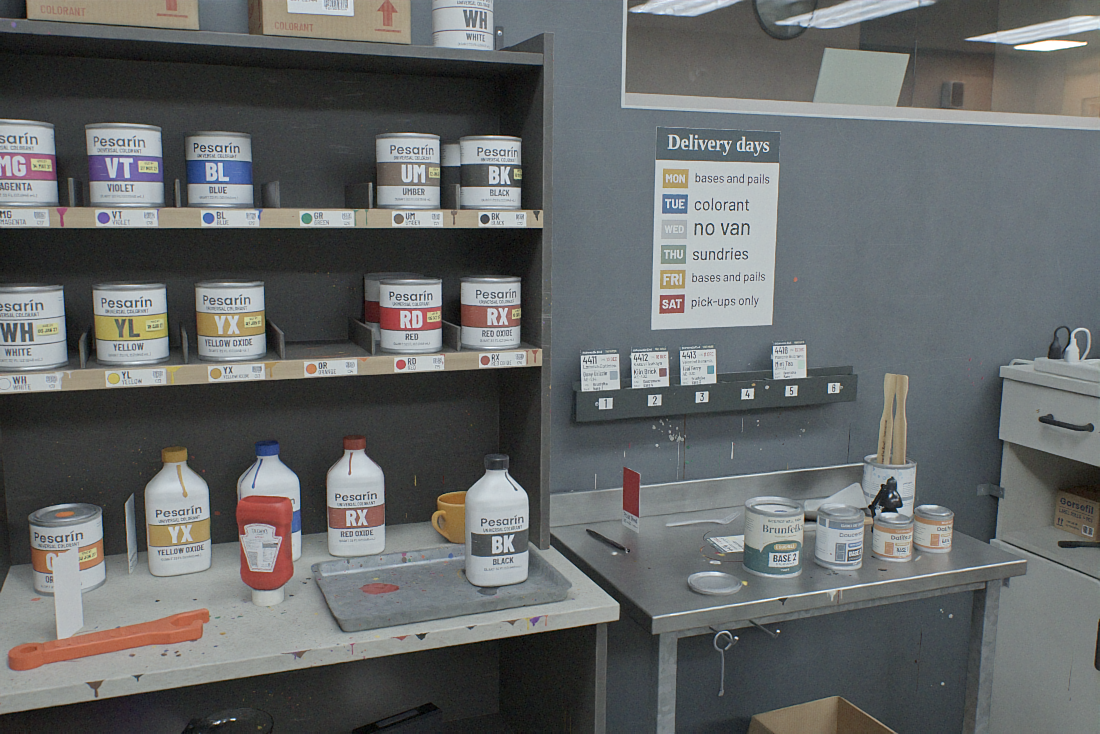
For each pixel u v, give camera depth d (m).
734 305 2.213
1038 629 2.422
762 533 1.815
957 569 1.876
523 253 1.842
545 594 1.590
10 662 1.355
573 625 1.573
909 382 2.422
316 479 1.909
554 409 2.097
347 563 1.707
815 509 2.209
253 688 1.928
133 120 1.703
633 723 2.287
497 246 1.967
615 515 2.149
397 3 1.600
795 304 2.271
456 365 1.725
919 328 2.408
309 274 1.847
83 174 1.688
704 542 2.015
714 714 2.365
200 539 1.706
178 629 1.440
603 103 2.033
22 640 1.446
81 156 1.683
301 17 1.552
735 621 1.751
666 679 1.712
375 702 2.022
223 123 1.754
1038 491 2.564
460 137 1.908
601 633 1.617
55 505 1.751
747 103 2.276
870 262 2.328
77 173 1.685
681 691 2.321
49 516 1.627
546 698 1.848
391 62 1.687
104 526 1.786
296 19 1.549
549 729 1.841
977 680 1.983
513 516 1.639
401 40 1.611
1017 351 2.530
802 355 2.252
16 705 1.297
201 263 1.777
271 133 1.785
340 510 1.777
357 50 1.592
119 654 1.404
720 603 1.706
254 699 1.932
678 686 2.316
